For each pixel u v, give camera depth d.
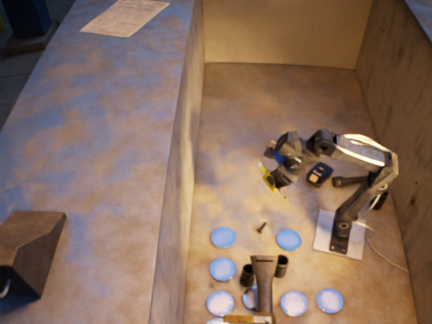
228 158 1.809
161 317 0.960
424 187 1.373
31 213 0.836
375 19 1.726
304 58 2.110
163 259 0.971
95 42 1.196
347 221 1.457
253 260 1.379
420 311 1.394
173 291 1.171
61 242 0.826
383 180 1.213
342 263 1.541
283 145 1.186
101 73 1.104
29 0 3.048
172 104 1.018
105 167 0.920
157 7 1.295
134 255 0.805
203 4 1.839
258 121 1.923
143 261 0.798
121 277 0.783
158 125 0.981
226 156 1.816
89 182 0.900
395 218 1.635
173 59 1.121
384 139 1.756
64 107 1.036
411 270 1.487
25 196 0.890
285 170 1.295
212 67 2.151
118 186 0.891
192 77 1.507
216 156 1.817
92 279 0.782
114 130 0.979
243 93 2.030
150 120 0.991
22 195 0.892
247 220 1.646
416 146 1.424
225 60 2.161
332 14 1.834
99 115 1.010
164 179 0.896
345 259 1.549
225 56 2.136
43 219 0.815
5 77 3.276
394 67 1.571
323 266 1.537
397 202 1.630
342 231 1.510
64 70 1.126
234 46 2.071
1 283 0.720
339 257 1.554
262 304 1.285
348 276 1.514
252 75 2.107
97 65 1.126
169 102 1.023
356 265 1.535
